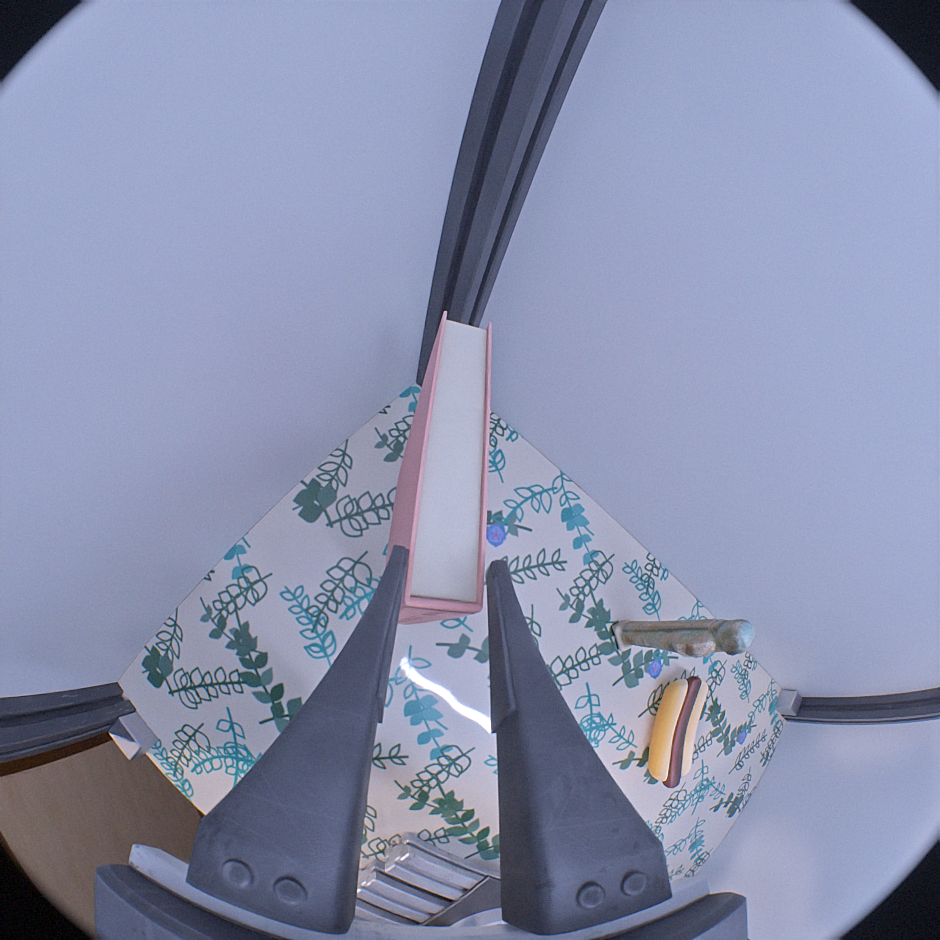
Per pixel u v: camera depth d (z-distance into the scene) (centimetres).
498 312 30.4
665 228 15.8
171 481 17.4
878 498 13.5
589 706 31.3
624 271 19.9
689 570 36.3
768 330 15.3
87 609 13.8
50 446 7.9
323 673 27.8
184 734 20.9
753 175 9.7
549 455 40.8
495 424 41.8
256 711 24.5
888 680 15.7
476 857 21.8
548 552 37.2
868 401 11.7
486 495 11.7
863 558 16.4
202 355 14.1
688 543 33.6
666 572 39.3
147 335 10.4
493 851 22.4
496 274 26.8
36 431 6.9
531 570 36.0
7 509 6.1
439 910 15.2
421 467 11.5
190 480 19.1
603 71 9.9
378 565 33.0
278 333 18.0
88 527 12.0
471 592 10.4
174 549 21.3
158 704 21.3
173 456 16.4
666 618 36.9
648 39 6.6
